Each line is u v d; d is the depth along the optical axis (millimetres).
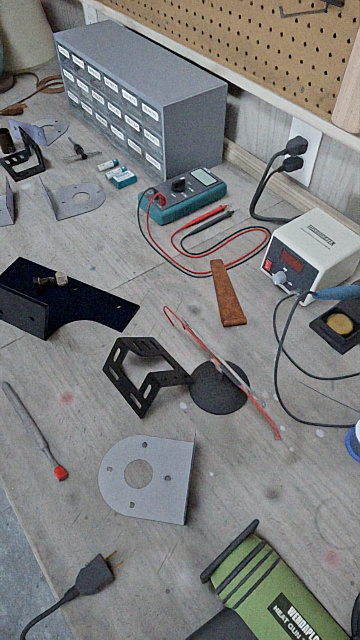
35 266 732
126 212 831
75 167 928
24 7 1154
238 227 802
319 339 643
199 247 769
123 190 875
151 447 540
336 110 526
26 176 901
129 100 824
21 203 852
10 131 1025
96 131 1021
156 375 548
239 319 650
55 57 1286
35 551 470
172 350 633
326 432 553
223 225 805
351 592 444
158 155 847
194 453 538
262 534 479
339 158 720
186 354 629
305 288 656
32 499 504
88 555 468
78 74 962
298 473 521
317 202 791
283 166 772
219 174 907
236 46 754
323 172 763
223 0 727
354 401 580
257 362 619
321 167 761
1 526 1307
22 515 494
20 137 998
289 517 490
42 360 624
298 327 657
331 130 671
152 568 460
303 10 616
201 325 661
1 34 1161
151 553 469
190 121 800
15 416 570
